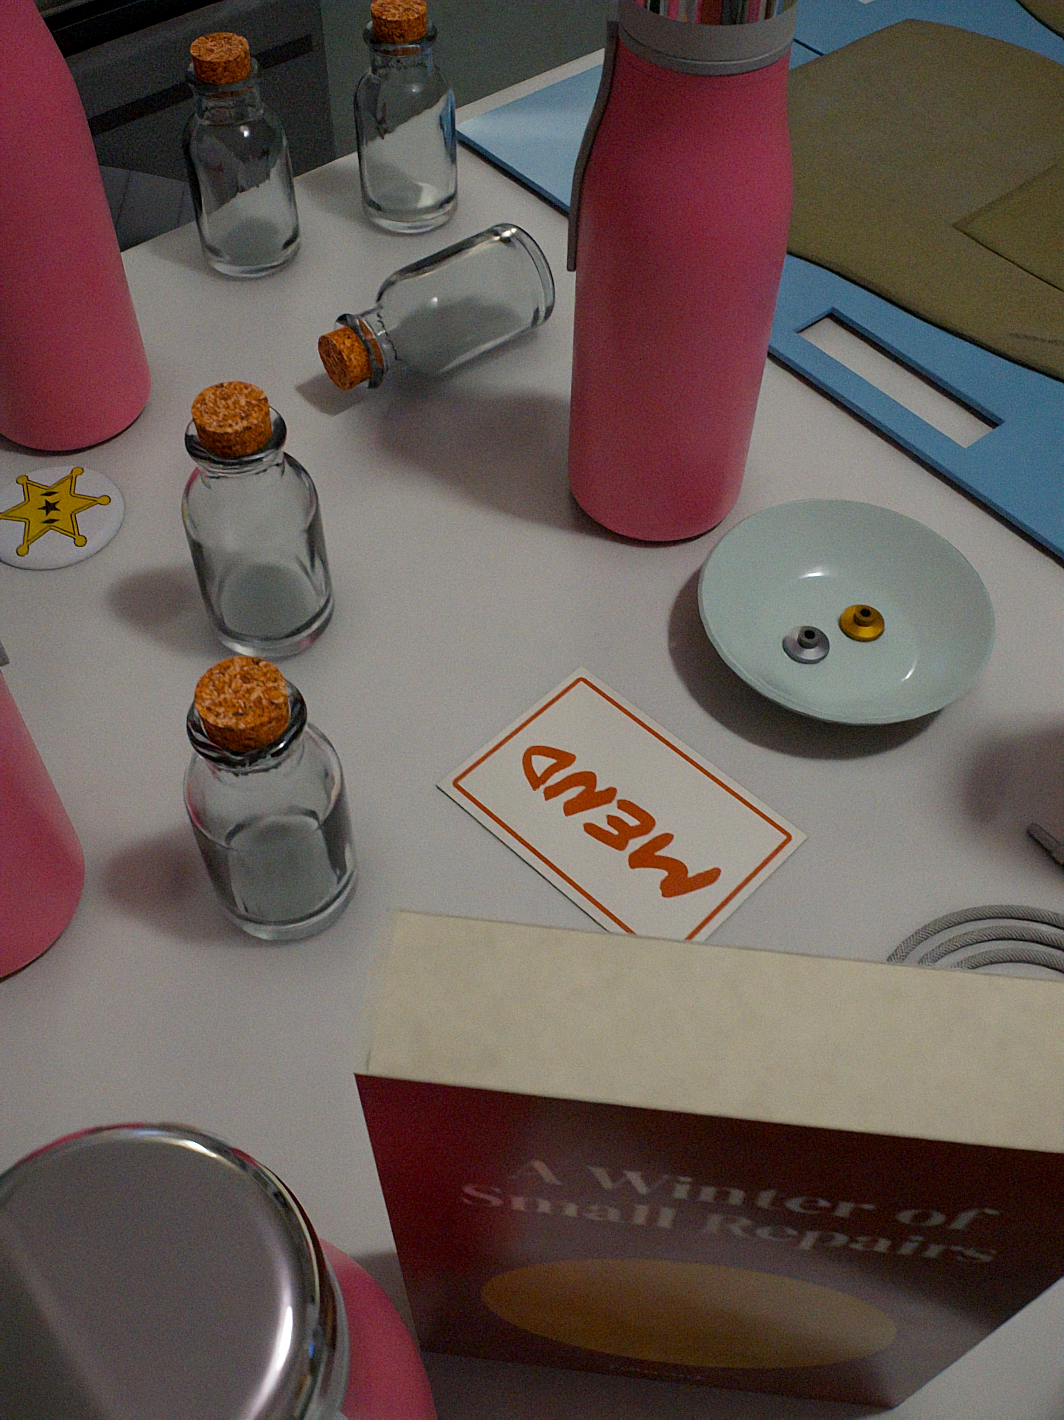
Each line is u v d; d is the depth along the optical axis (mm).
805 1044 212
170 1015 425
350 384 572
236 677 374
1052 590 535
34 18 457
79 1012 425
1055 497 556
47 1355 163
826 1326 298
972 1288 263
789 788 478
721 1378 352
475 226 673
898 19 792
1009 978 219
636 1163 226
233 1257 170
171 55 1625
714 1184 230
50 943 432
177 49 1625
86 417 560
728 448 512
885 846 465
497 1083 208
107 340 543
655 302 451
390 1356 221
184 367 608
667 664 510
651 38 394
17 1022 423
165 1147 179
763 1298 285
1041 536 543
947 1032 213
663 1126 211
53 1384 161
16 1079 412
